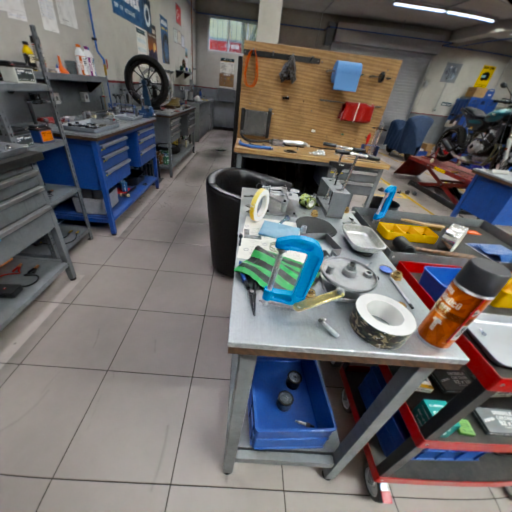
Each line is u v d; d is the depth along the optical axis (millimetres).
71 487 952
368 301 568
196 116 6337
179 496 962
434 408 766
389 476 947
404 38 7255
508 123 3657
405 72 7906
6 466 979
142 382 1305
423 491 1053
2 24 1770
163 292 1874
